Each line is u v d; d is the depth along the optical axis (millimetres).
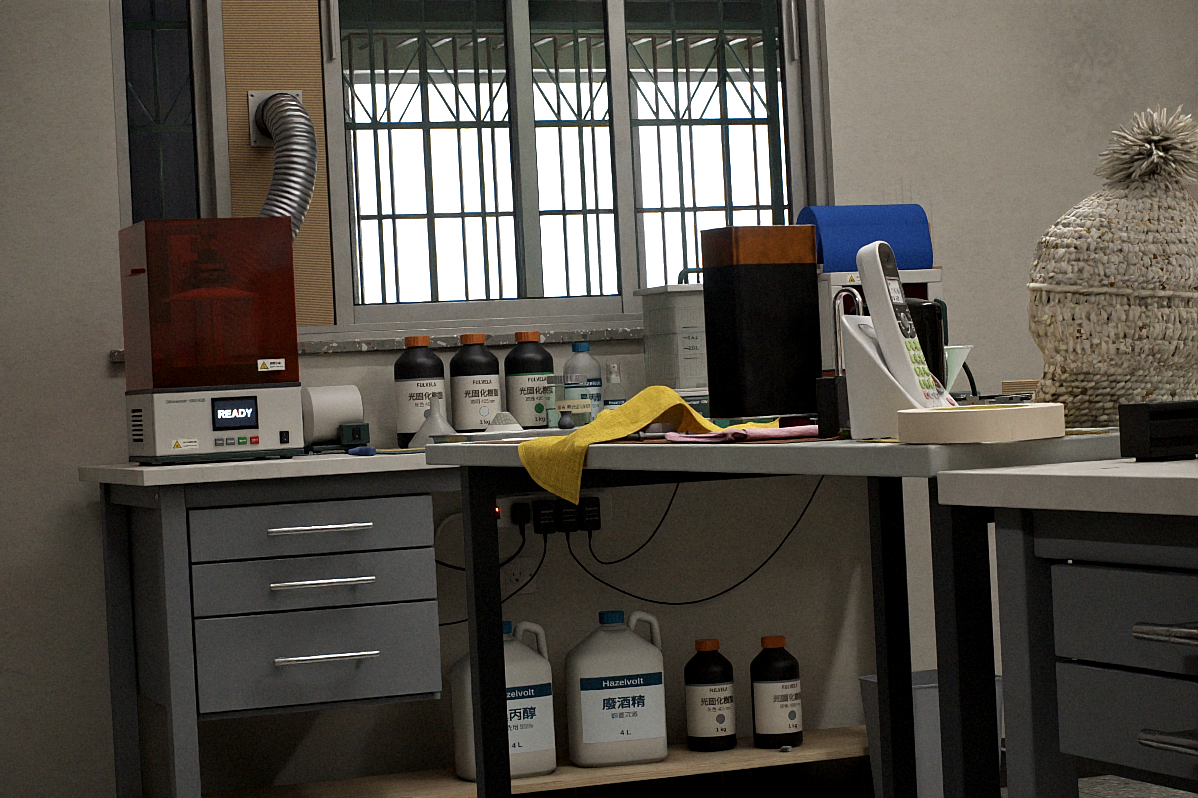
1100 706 1823
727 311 2591
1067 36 5289
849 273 4782
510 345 4852
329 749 4717
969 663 2026
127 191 4660
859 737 4822
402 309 4811
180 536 4041
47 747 4536
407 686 4168
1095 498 1759
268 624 4088
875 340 2215
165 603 4032
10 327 4523
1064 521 1875
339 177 4770
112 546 4490
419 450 4251
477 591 3144
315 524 4118
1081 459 2026
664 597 4955
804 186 5136
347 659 4091
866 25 5125
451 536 4805
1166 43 5373
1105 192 2138
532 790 4461
